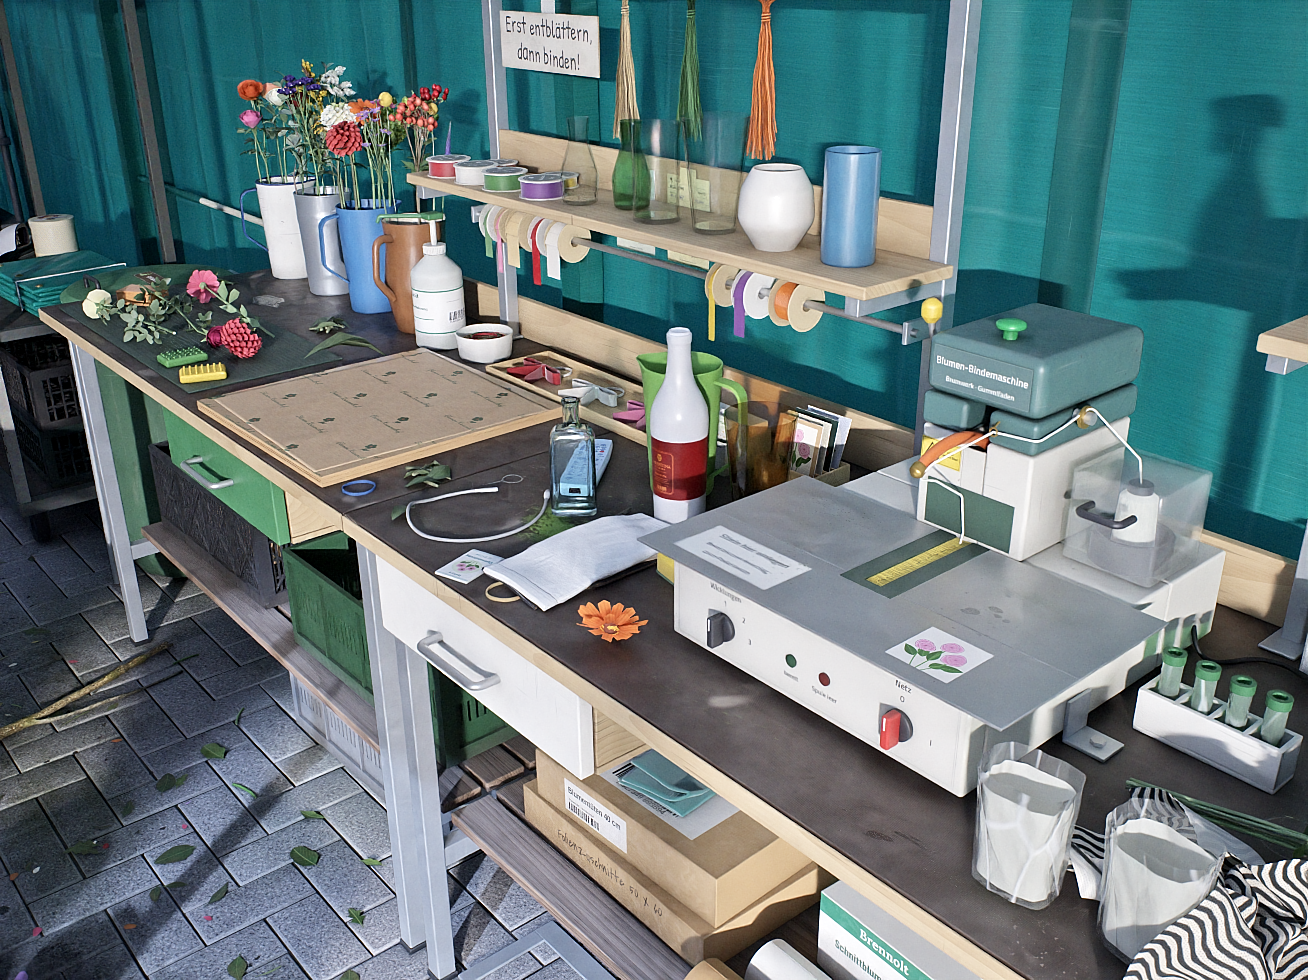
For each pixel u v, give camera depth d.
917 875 1.112
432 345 2.541
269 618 2.750
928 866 1.122
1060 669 1.191
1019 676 1.181
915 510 1.535
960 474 1.432
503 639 1.535
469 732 2.265
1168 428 1.818
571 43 2.198
